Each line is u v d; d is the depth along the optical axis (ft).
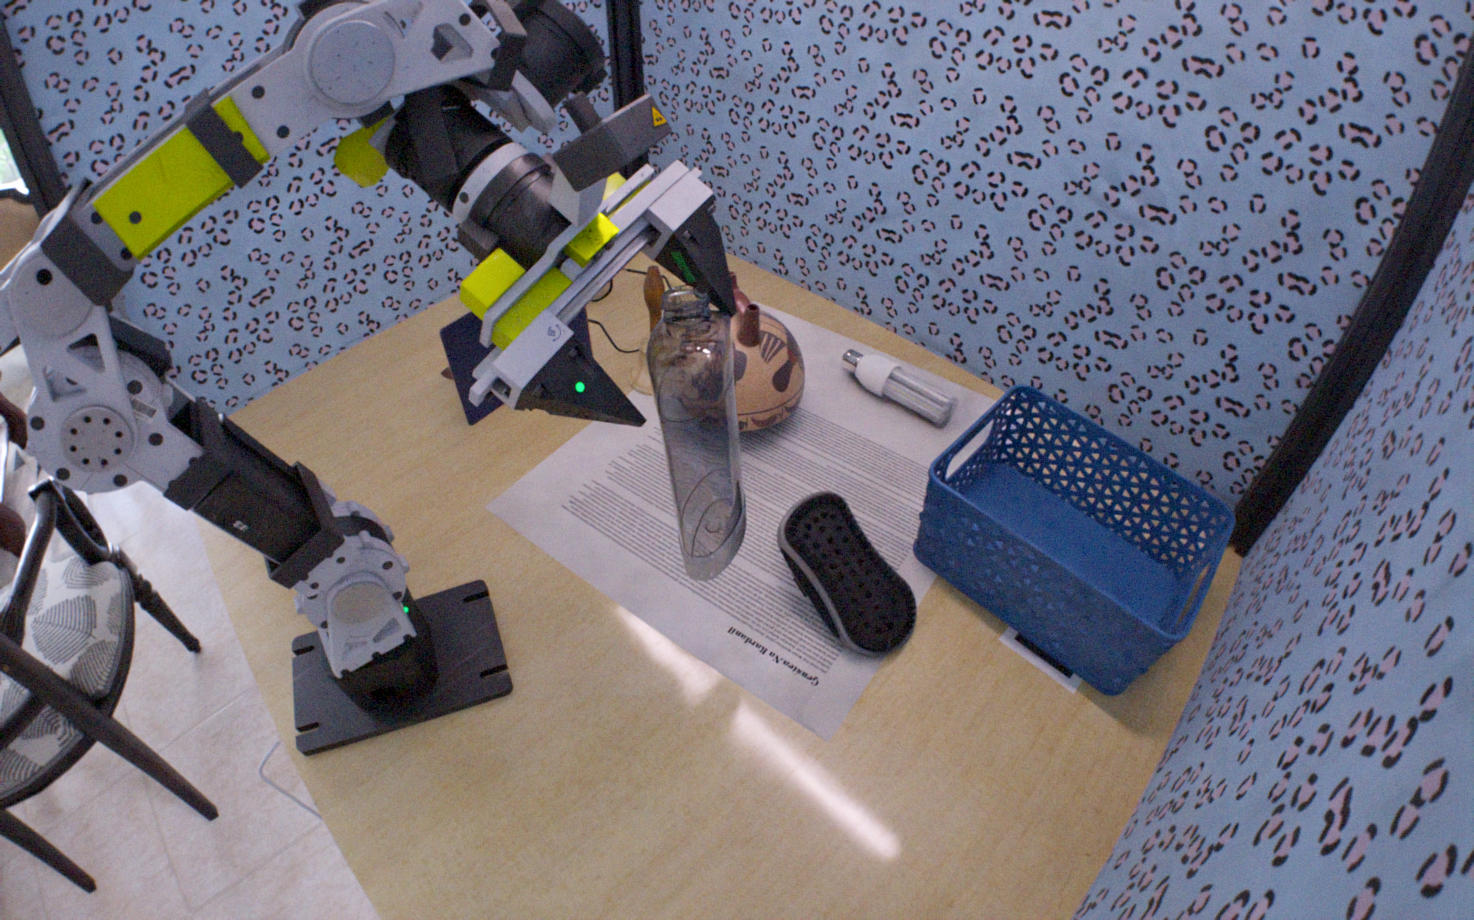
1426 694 0.559
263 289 2.610
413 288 3.199
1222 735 1.268
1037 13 1.814
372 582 1.500
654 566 2.174
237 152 0.818
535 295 1.151
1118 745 1.678
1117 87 1.770
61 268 0.708
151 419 0.970
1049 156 2.087
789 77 2.700
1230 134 1.577
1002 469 2.431
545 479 2.449
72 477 0.905
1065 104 1.935
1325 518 1.377
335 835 1.524
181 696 4.436
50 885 3.128
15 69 1.304
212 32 1.864
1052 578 1.737
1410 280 1.259
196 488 1.086
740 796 1.648
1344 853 0.543
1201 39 1.481
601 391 1.184
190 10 1.750
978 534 1.886
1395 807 0.497
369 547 1.491
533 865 1.511
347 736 1.699
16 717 2.426
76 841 3.428
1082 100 1.883
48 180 1.598
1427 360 1.045
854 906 1.436
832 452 2.531
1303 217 1.525
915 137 2.443
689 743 1.755
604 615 2.045
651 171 1.256
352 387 2.874
